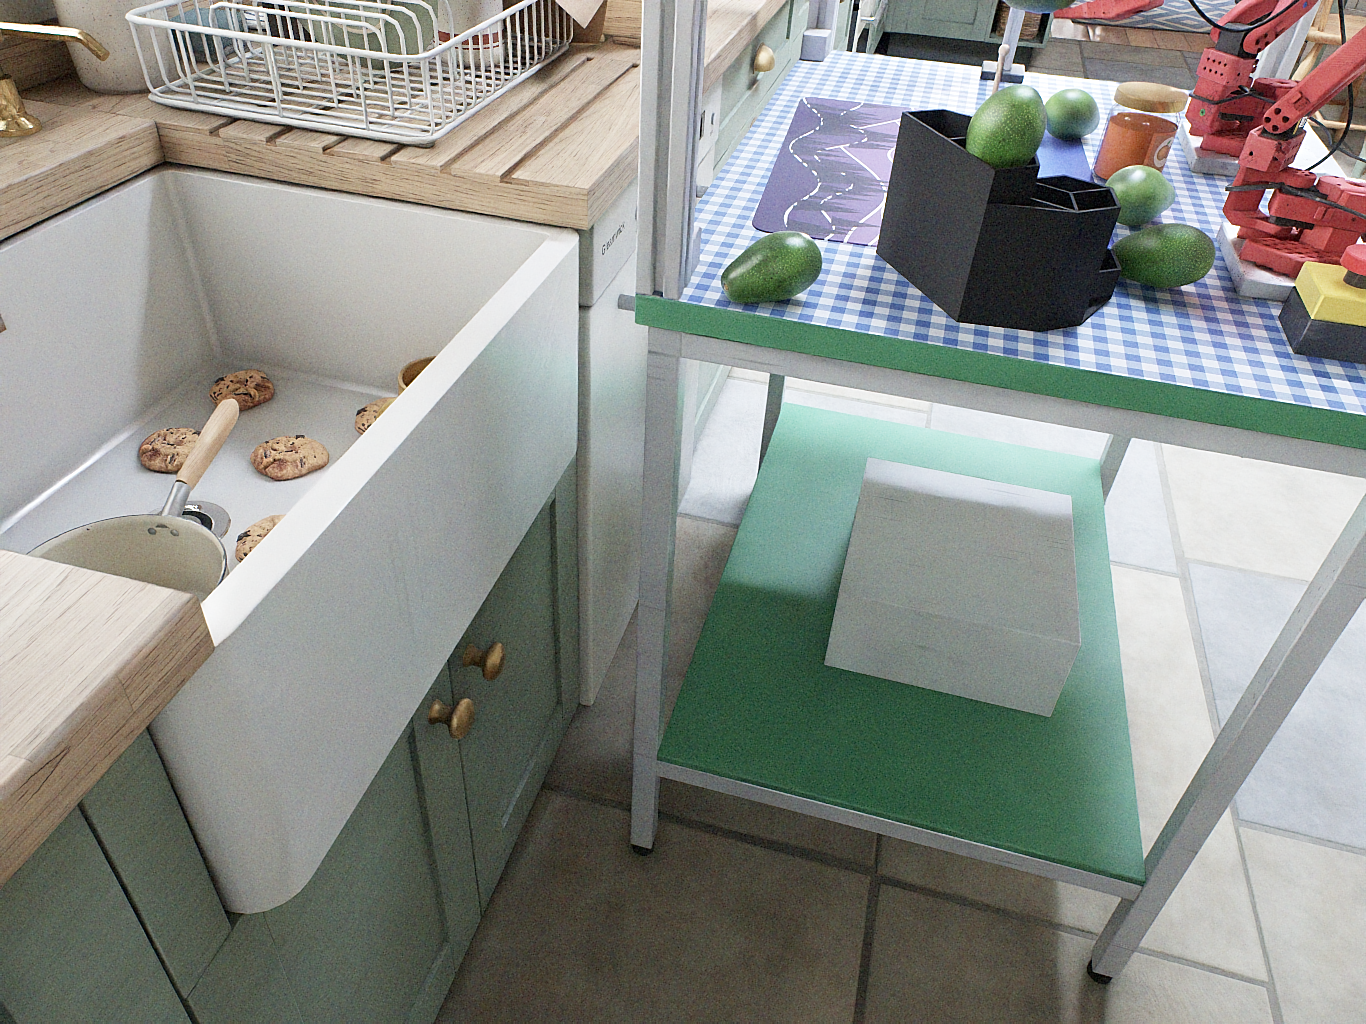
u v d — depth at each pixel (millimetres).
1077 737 1317
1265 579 1946
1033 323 844
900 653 1342
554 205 927
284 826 620
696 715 1311
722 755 1263
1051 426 2342
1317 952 1348
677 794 1484
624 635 1735
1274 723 974
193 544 800
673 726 1295
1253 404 783
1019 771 1268
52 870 479
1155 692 1698
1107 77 4795
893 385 864
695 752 1264
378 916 900
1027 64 4792
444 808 986
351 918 843
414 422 677
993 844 1190
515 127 1029
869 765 1263
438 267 987
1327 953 1348
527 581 1124
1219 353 833
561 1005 1236
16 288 863
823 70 1457
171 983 601
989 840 1188
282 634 566
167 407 1053
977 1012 1257
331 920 806
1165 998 1286
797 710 1327
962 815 1212
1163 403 801
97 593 473
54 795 413
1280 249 923
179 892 582
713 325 864
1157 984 1299
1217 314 890
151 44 1024
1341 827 1506
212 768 554
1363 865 1457
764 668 1383
